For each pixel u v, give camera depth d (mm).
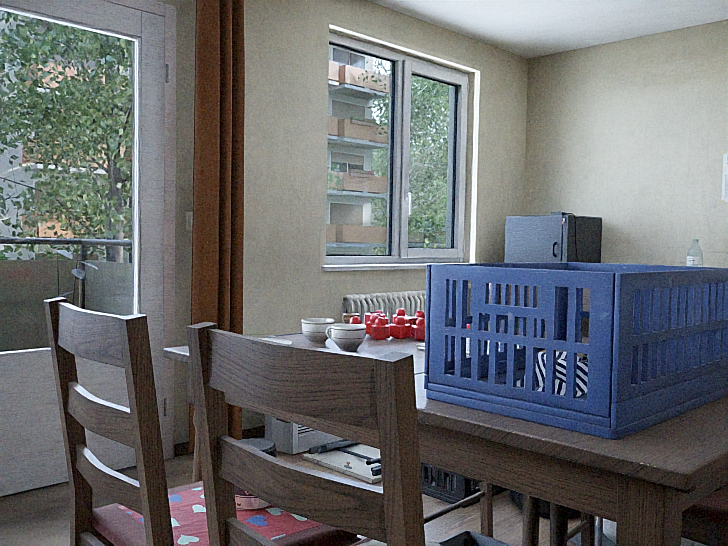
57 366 1372
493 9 4179
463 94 4853
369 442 1317
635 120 4705
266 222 3618
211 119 3165
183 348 1740
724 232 4330
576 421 1033
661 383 1094
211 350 992
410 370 768
